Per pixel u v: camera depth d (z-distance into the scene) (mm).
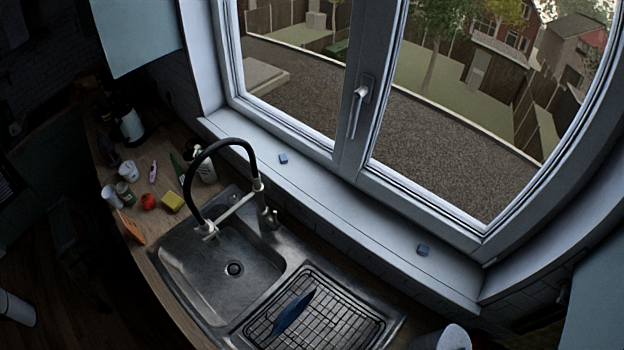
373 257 687
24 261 1136
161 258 779
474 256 521
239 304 810
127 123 1116
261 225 858
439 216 570
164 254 816
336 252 821
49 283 1109
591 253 152
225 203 971
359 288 712
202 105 1018
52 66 1610
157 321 1189
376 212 713
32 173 1384
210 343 556
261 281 891
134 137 1179
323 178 815
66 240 859
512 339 297
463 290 489
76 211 1148
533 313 293
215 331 589
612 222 117
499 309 389
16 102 1340
